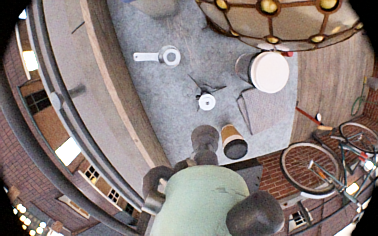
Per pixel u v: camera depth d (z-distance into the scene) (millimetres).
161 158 401
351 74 883
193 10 231
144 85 325
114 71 245
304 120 1303
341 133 877
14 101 108
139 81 319
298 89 1120
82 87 1178
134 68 302
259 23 64
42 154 162
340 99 1093
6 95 87
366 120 978
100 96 447
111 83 233
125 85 283
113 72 241
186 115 363
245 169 834
